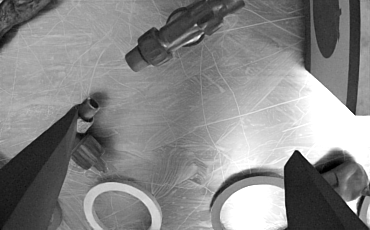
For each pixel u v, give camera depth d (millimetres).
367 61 116
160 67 224
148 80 228
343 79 138
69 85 236
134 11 210
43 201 80
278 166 244
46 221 86
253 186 253
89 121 236
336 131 228
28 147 78
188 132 241
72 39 222
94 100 229
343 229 83
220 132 238
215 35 212
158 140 246
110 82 232
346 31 128
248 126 234
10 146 265
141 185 263
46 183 79
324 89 217
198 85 226
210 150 245
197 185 258
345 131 228
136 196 261
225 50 215
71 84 235
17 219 62
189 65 221
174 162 252
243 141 239
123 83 231
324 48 164
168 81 227
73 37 221
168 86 229
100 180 266
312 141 233
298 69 214
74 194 276
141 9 209
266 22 205
